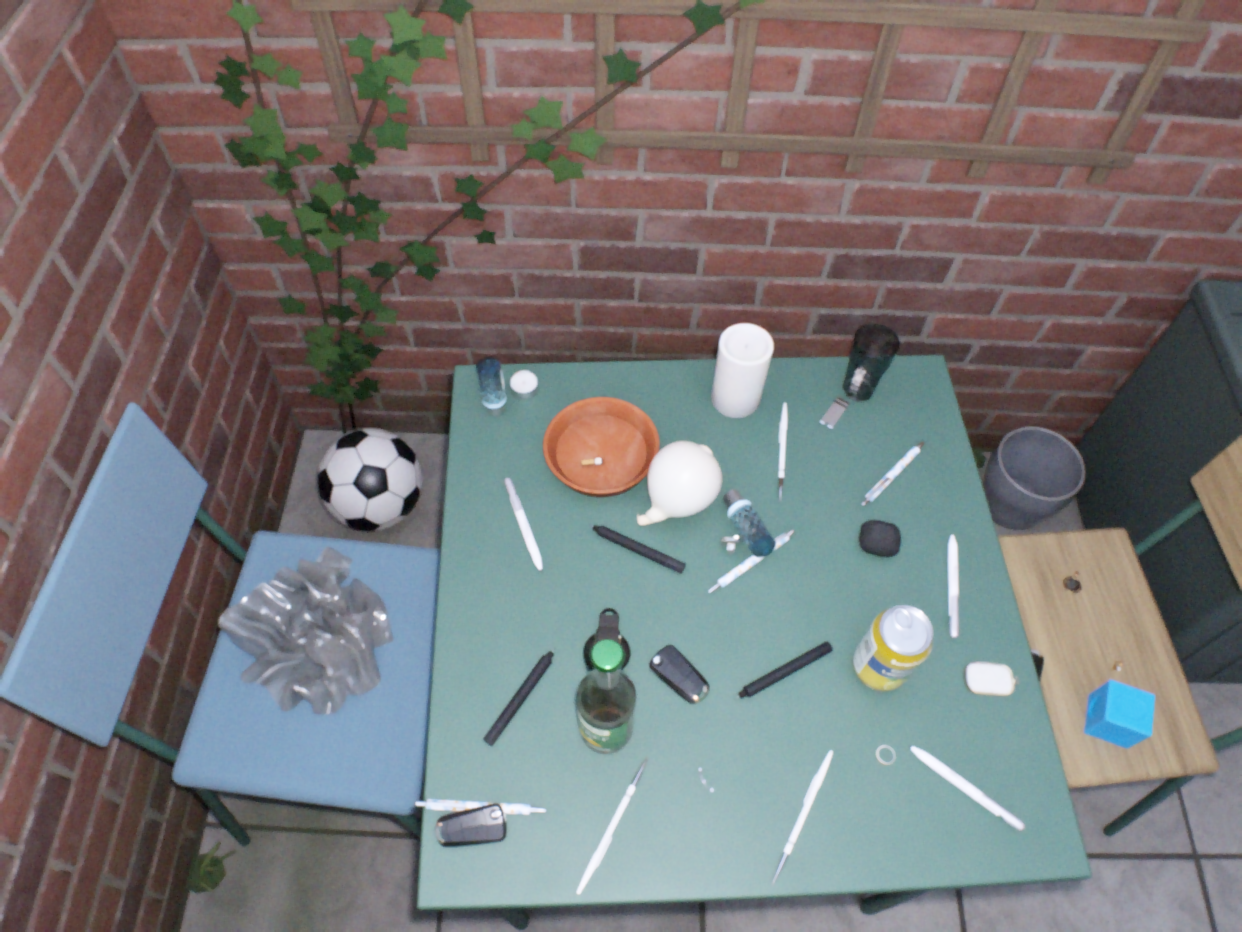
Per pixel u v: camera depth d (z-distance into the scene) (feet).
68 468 3.877
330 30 3.977
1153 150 4.390
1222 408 4.785
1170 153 4.397
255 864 5.136
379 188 4.807
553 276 5.336
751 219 4.906
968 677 3.309
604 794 3.097
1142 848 5.189
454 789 3.103
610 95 4.169
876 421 3.954
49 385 3.710
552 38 4.037
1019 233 4.899
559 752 3.174
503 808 3.038
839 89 4.195
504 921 4.988
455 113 4.388
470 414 3.965
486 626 3.430
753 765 3.151
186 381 4.935
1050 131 4.328
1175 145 4.354
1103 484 6.021
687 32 3.988
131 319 4.343
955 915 5.005
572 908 5.029
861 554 3.601
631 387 4.048
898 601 3.490
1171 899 5.030
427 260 5.095
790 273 5.242
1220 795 5.344
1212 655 5.200
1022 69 4.003
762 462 3.835
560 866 2.969
